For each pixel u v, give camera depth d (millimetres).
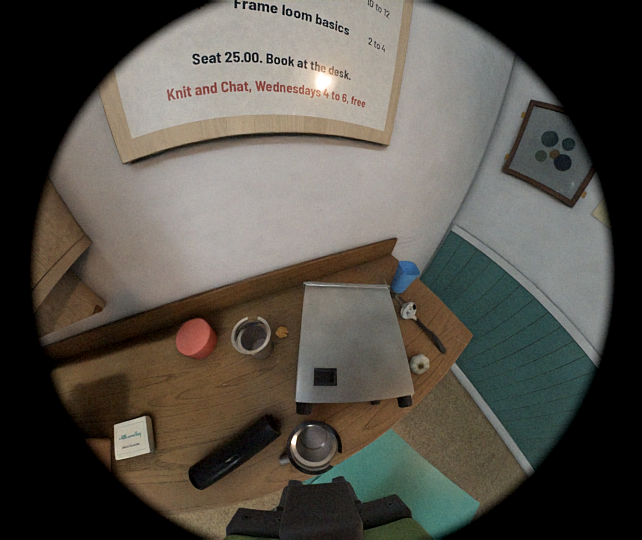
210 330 314
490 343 700
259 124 177
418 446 635
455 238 830
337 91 178
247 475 146
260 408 244
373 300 275
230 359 308
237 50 88
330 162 289
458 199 665
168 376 244
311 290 283
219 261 322
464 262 812
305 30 91
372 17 84
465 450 537
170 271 268
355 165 317
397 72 170
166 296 295
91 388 140
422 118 279
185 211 219
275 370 305
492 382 669
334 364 196
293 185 292
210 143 173
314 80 155
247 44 86
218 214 257
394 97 210
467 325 858
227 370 289
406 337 377
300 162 264
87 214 109
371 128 249
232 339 262
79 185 80
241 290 391
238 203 263
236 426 210
